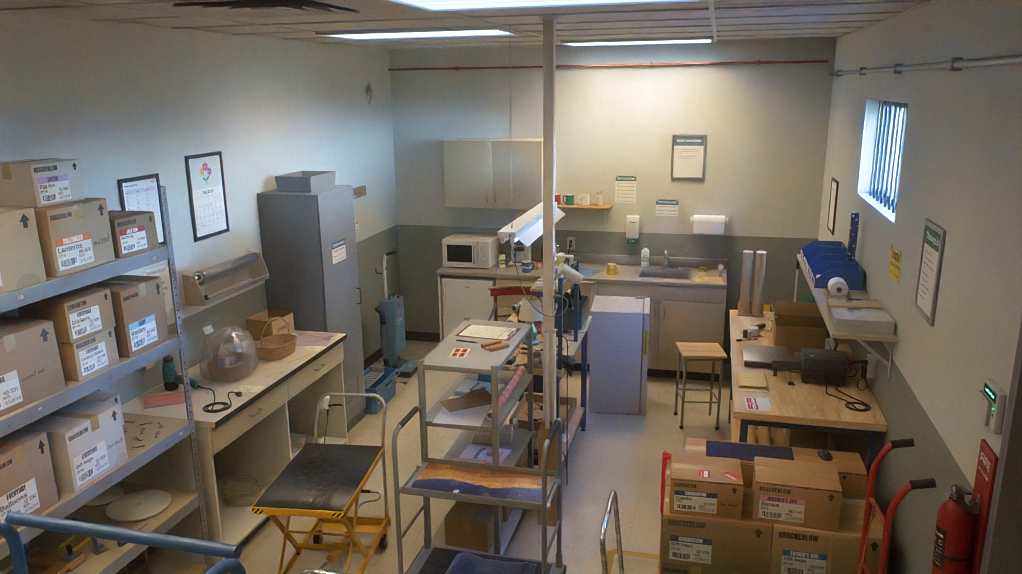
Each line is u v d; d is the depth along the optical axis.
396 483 3.715
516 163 7.191
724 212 7.151
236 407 4.288
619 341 6.194
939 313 3.202
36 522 1.634
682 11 3.985
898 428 3.764
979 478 2.605
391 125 7.721
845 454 3.930
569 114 7.285
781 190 6.979
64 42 3.834
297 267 5.574
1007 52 2.602
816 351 4.590
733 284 7.293
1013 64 2.486
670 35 5.973
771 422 4.149
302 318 5.669
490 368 3.956
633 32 5.555
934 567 2.674
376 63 7.308
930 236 3.366
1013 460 2.387
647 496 5.096
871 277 4.592
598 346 6.236
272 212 5.515
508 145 7.168
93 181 4.061
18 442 3.054
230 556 1.521
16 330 3.008
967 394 2.807
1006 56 2.537
